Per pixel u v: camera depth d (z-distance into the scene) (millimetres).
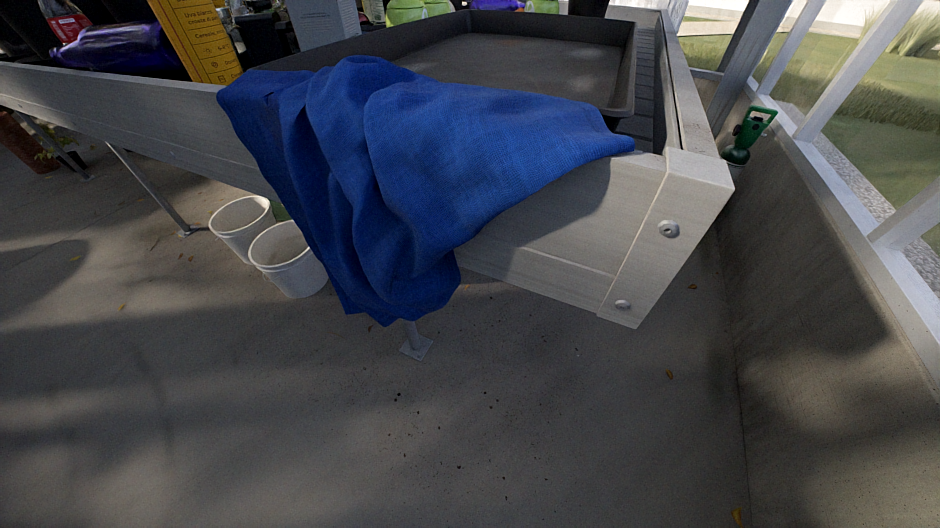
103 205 1519
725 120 1569
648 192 152
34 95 512
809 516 493
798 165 868
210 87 262
